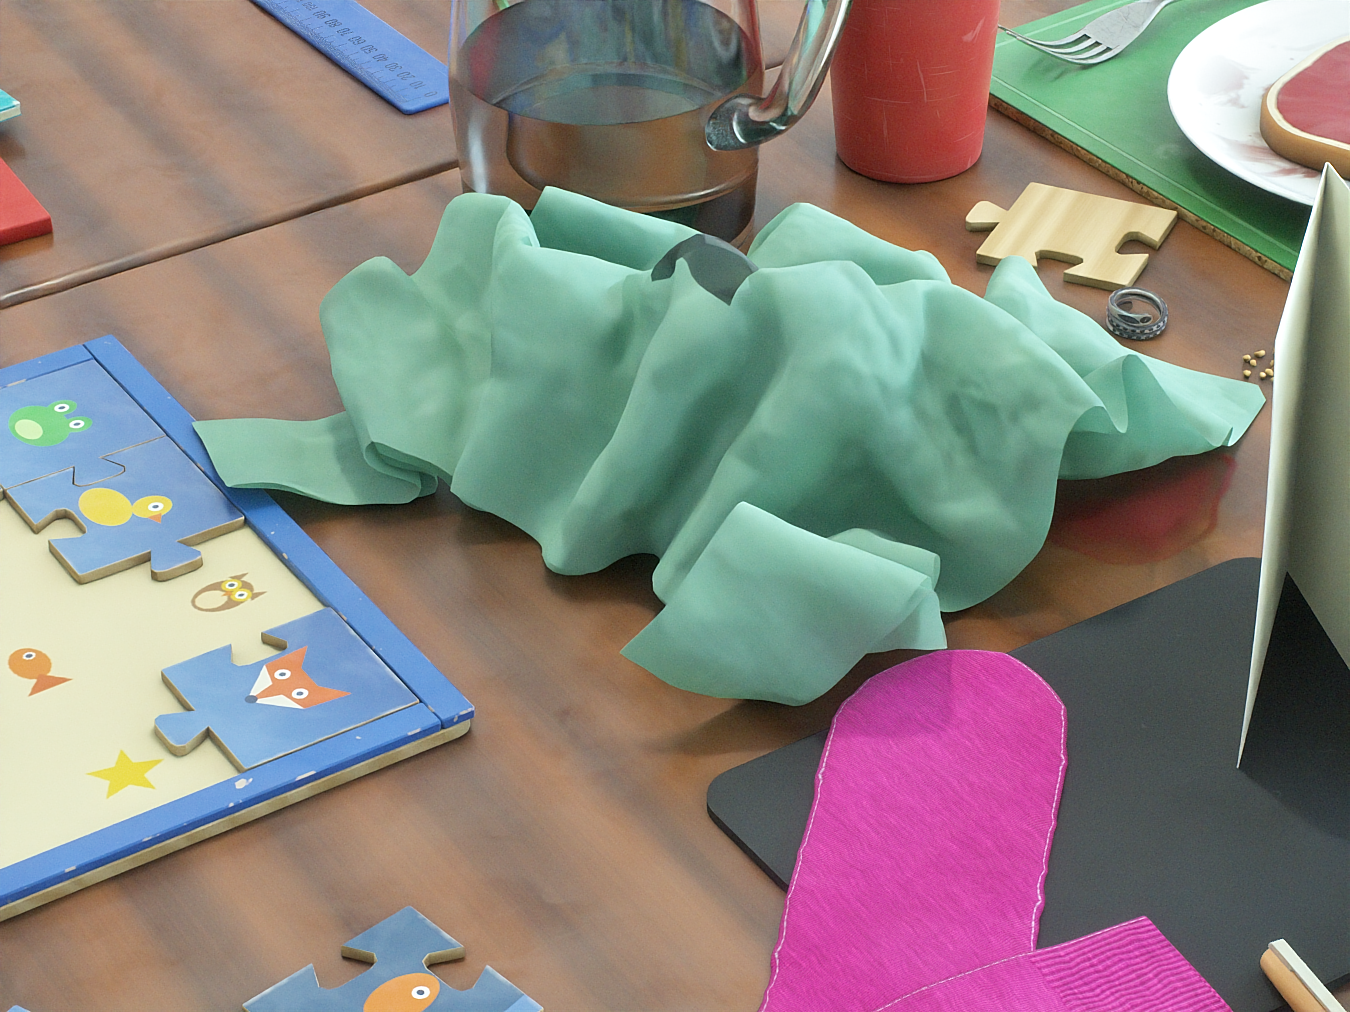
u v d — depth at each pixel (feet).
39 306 4.144
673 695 3.478
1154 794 3.315
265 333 4.083
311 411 3.937
